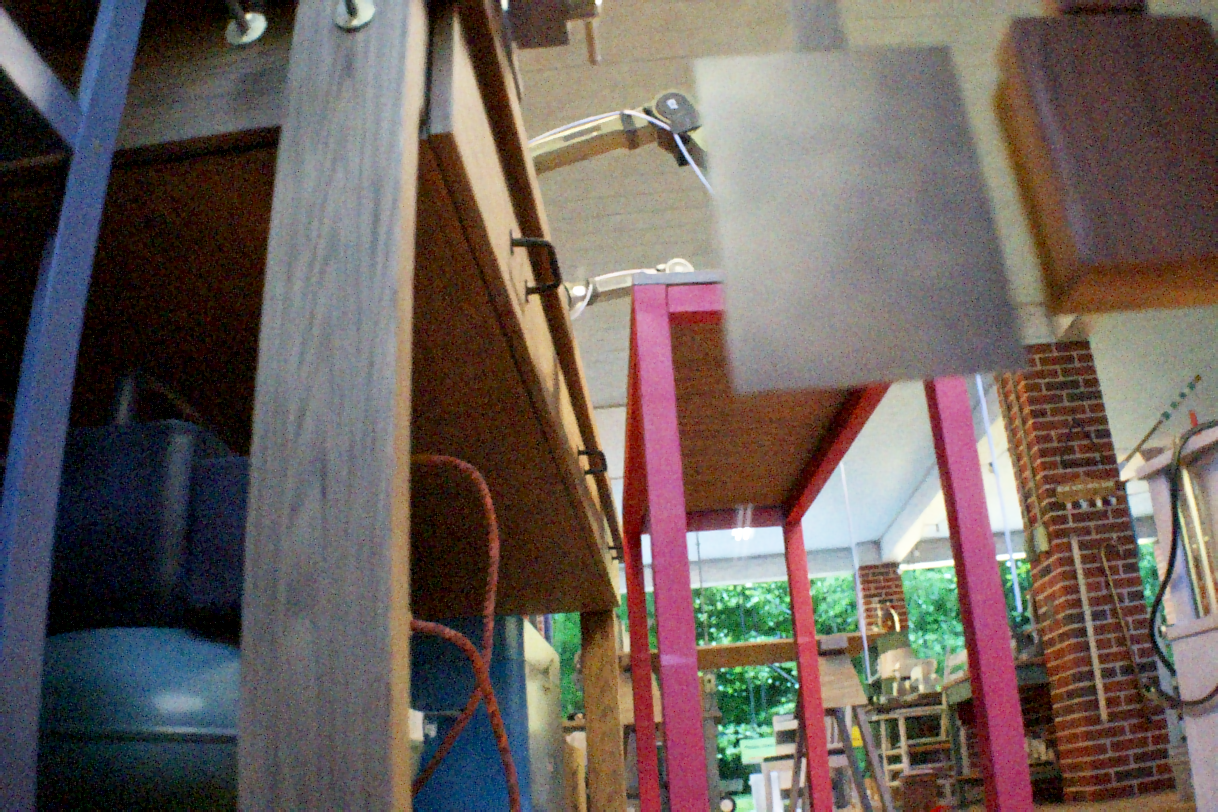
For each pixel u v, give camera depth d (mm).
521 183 985
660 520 1069
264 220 773
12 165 693
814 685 1963
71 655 636
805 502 1953
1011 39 285
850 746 3560
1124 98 271
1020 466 5180
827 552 10336
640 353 1139
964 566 1056
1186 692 1909
